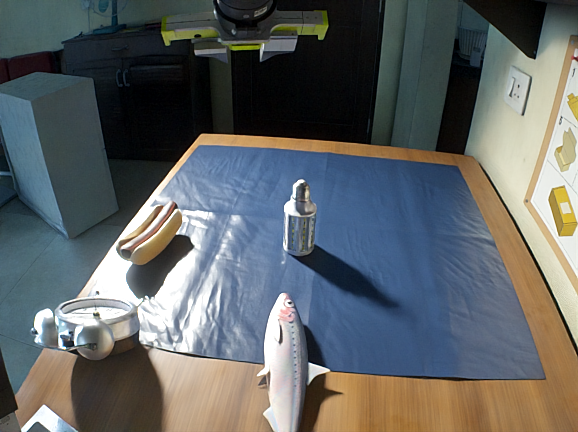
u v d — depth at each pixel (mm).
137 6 2288
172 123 2372
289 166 885
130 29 2133
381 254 631
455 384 425
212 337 485
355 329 502
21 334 1313
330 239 663
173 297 541
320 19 403
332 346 479
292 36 410
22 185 2053
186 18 386
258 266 603
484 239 666
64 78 1709
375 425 386
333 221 706
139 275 576
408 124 2036
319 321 513
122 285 556
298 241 606
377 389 426
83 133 1718
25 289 1525
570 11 514
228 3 330
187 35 401
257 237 664
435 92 1835
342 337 491
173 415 390
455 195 798
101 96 2316
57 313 398
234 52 2427
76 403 385
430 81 1807
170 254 621
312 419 394
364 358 463
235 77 2527
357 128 2624
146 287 556
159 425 377
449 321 508
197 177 836
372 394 420
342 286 569
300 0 2184
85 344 355
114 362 442
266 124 2696
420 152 977
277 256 624
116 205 2053
